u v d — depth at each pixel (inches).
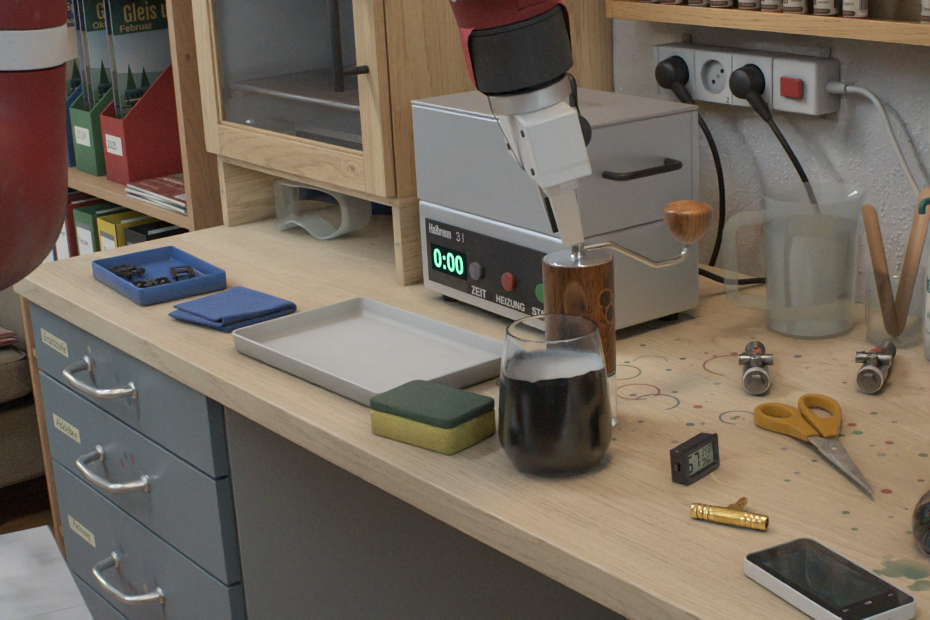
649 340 59.29
